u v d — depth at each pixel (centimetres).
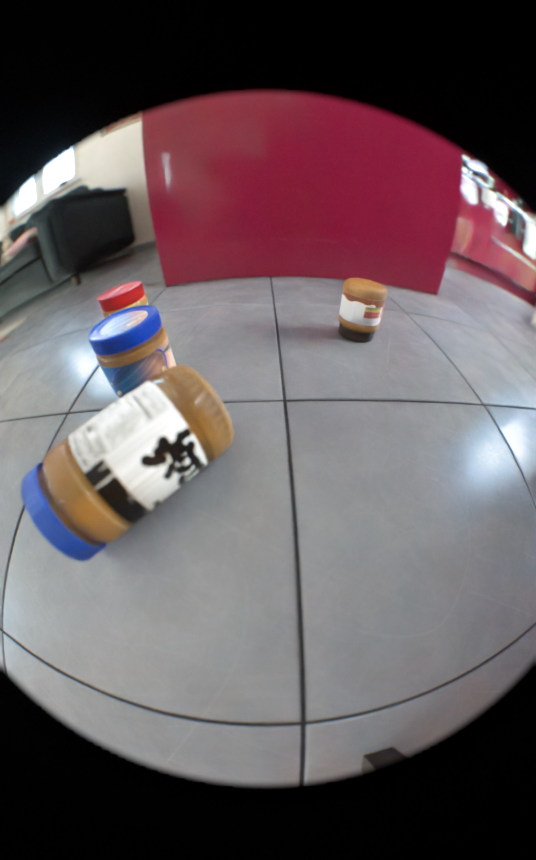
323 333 40.7
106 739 5.7
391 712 9.1
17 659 8.3
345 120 21.2
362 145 28.0
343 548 18.8
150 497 16.8
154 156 29.8
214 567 18.1
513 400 30.6
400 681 11.0
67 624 13.3
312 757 6.9
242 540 19.5
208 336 40.8
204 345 38.8
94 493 13.7
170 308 51.5
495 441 25.1
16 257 67.4
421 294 62.4
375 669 12.1
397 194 39.2
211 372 33.9
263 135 28.4
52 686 8.1
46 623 12.7
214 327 43.0
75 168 71.7
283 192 43.3
